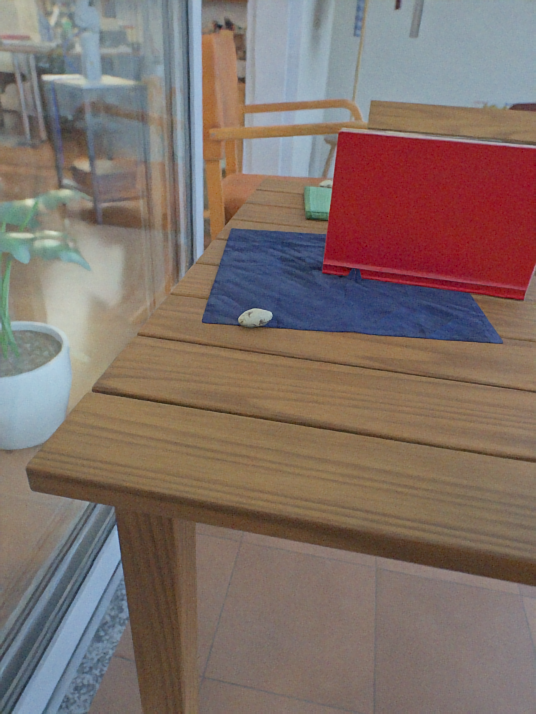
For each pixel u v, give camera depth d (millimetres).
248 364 437
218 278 581
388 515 306
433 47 3309
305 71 2408
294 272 605
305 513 304
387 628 1029
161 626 448
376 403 399
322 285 579
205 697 907
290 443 355
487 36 3227
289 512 304
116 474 323
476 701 922
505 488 329
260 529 312
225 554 1156
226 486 319
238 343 465
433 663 975
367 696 921
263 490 318
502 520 307
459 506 314
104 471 325
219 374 422
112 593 1062
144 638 464
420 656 985
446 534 296
